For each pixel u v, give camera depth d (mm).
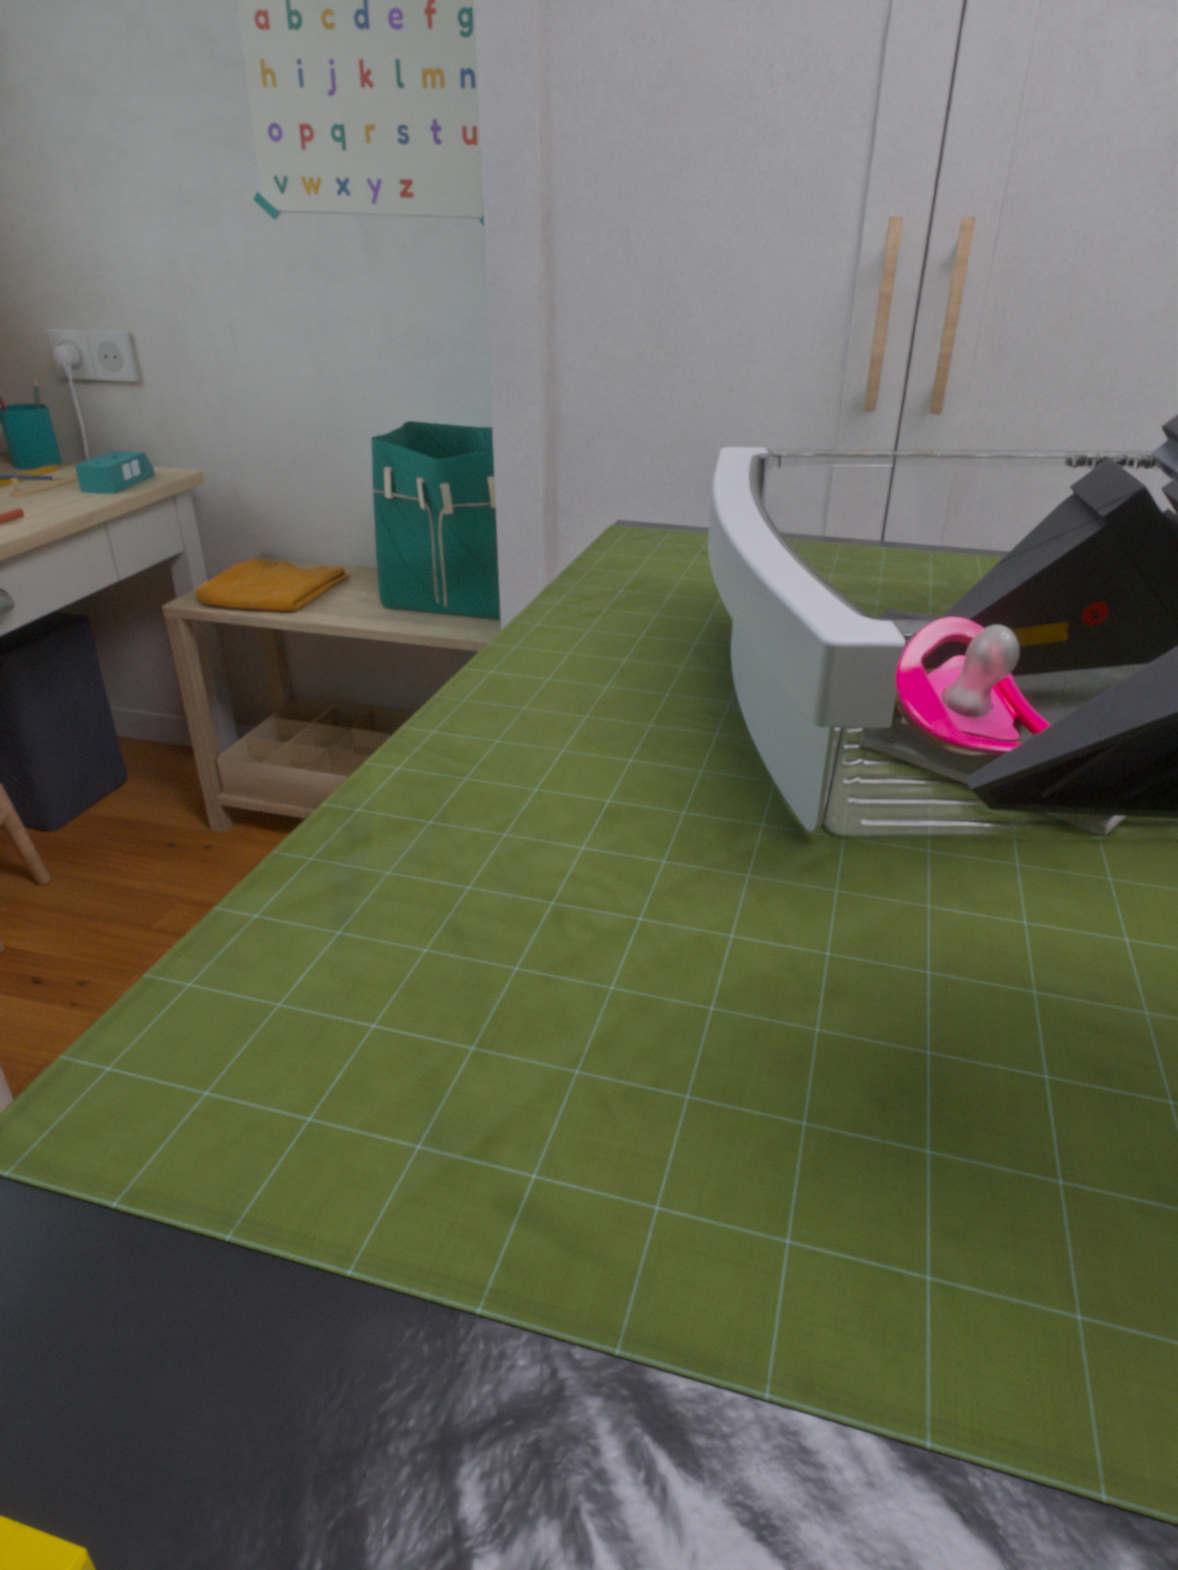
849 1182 344
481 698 683
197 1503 259
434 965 441
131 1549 250
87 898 1728
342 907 477
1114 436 998
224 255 1688
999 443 1027
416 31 1459
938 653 338
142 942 1625
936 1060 393
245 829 1923
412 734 635
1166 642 339
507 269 1063
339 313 1684
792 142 951
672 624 808
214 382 1801
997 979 435
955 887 494
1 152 1704
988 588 333
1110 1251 322
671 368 1075
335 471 1822
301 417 1790
